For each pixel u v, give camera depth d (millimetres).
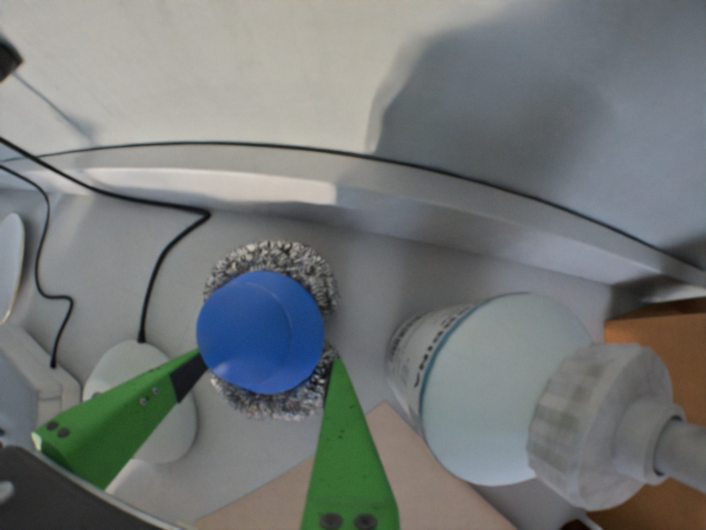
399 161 132
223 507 145
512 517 134
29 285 186
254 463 155
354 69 80
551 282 174
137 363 142
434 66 71
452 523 123
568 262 150
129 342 159
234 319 96
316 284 136
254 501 146
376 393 164
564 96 61
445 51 64
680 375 80
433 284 177
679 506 57
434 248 182
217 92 97
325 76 85
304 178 129
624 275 139
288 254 151
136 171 137
